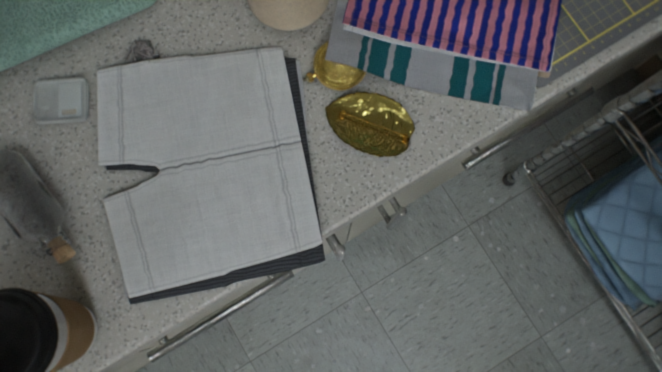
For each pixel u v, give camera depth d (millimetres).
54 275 472
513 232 1377
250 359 1326
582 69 503
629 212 1079
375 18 507
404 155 490
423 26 507
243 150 484
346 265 1365
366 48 496
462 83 500
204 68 498
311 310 1346
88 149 492
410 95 499
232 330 1338
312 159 489
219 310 584
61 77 504
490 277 1358
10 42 487
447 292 1352
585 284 1354
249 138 486
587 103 1436
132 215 474
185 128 488
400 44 504
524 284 1355
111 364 463
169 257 468
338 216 480
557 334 1333
